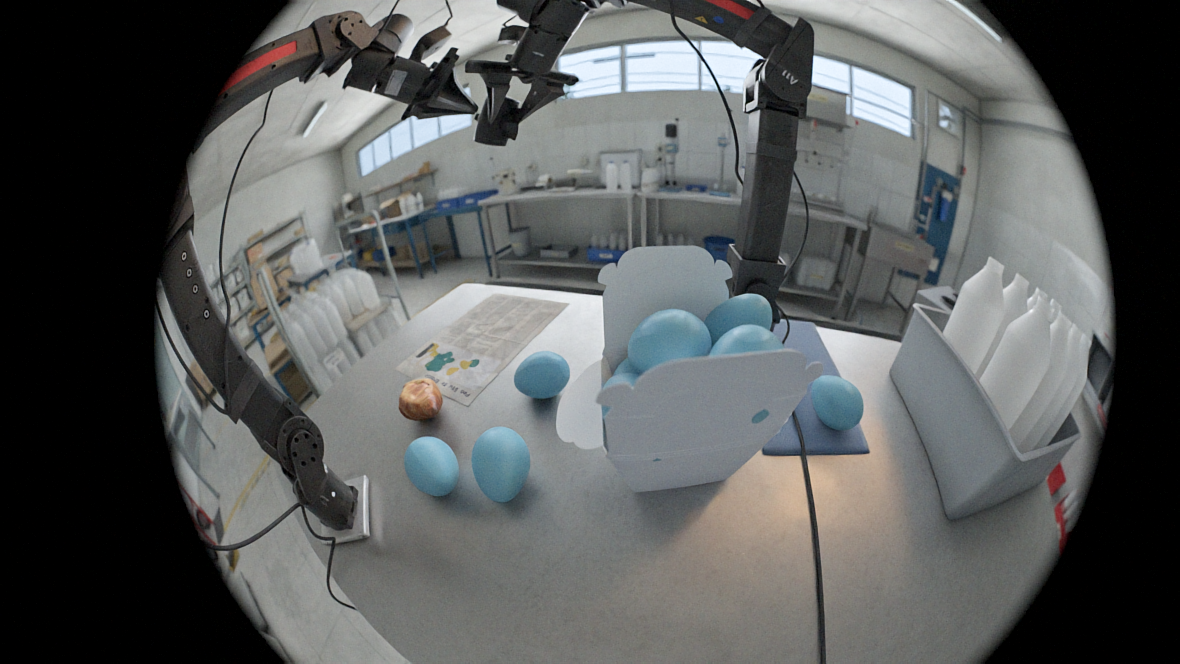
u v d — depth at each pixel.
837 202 1.936
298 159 2.122
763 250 0.327
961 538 0.123
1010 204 0.832
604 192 2.154
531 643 0.130
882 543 0.169
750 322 0.238
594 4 0.197
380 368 0.403
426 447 0.223
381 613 0.106
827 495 0.232
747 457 0.228
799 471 0.263
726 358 0.128
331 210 3.465
